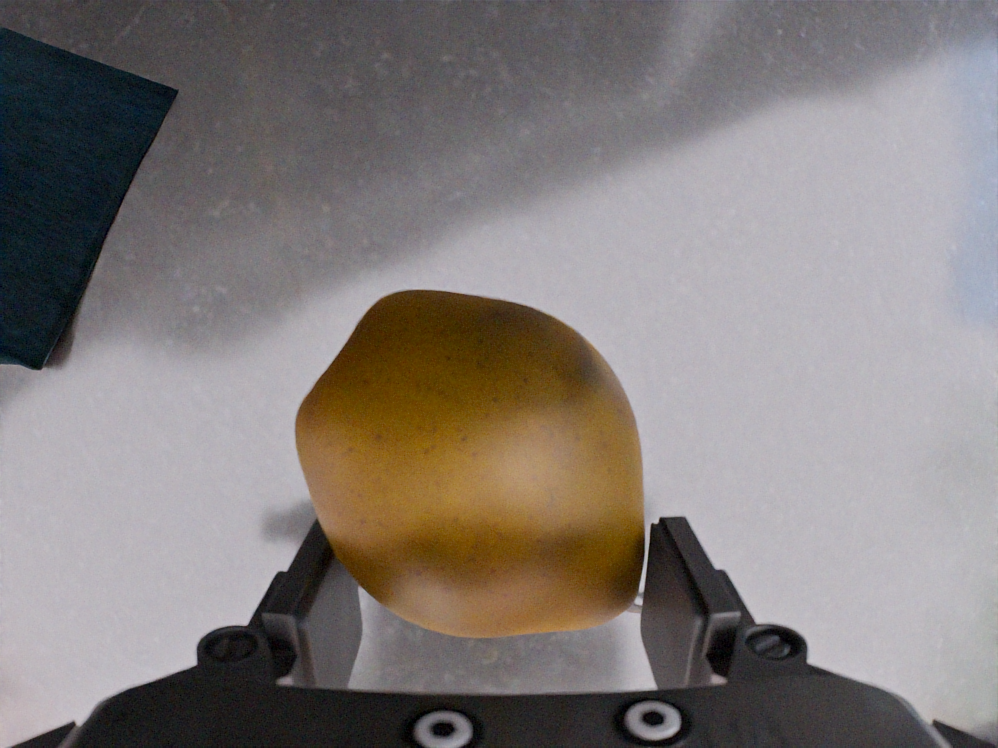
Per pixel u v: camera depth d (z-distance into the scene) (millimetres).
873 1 164
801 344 166
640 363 163
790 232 165
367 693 66
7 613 153
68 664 155
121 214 151
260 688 65
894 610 173
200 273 154
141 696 61
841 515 170
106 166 149
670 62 160
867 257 167
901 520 171
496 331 110
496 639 164
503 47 157
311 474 111
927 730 55
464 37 156
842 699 61
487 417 102
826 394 167
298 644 101
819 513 169
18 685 154
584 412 108
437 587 103
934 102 167
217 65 151
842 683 63
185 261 153
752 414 166
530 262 160
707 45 161
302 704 63
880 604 172
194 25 150
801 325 166
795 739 56
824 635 171
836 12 163
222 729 58
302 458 113
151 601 156
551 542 104
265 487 157
